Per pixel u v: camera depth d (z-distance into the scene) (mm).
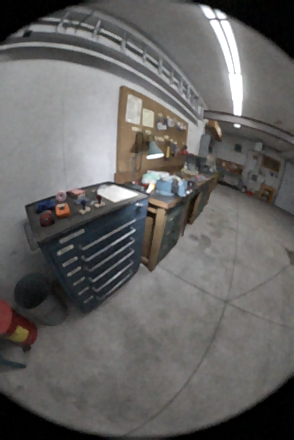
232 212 3129
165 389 362
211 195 4263
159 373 505
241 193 5379
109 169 1193
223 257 1658
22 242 748
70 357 545
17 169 571
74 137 796
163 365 568
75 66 448
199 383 355
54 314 703
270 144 3471
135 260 1189
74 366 481
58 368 416
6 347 333
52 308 682
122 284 1283
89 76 579
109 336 789
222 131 5135
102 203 722
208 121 2809
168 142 1617
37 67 270
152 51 624
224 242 1970
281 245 1816
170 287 1271
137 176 1510
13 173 558
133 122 1086
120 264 994
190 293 1194
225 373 363
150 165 1588
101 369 512
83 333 771
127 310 1029
